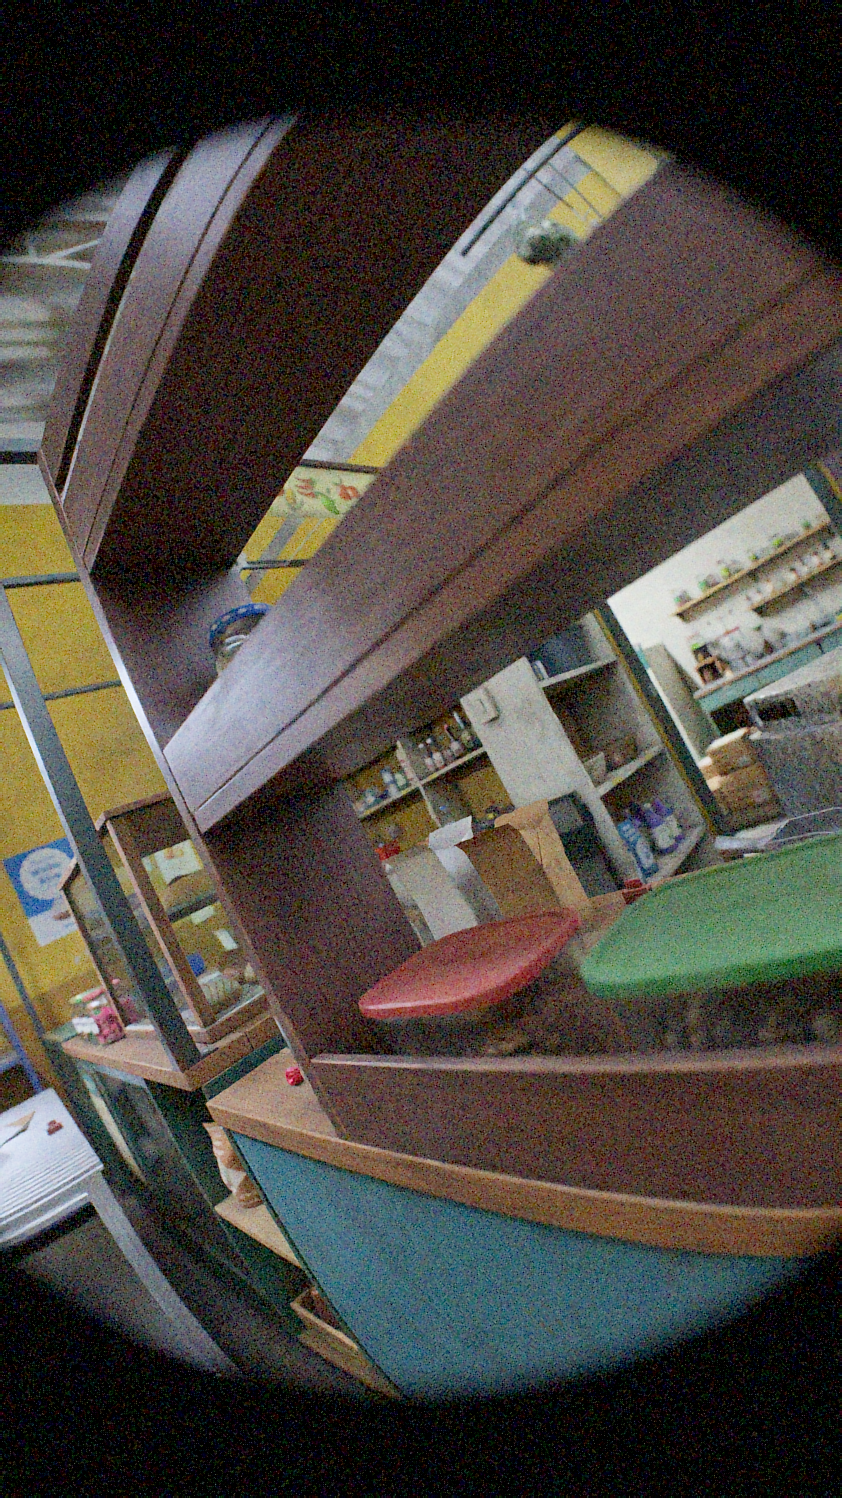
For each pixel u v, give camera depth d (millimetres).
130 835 992
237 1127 735
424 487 266
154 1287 952
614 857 1872
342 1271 685
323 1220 662
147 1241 2005
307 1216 698
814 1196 221
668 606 6001
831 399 202
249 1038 926
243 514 606
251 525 633
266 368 433
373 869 649
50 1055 2590
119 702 3817
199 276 334
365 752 544
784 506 5004
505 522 244
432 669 337
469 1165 394
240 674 417
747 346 167
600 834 1885
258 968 533
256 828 580
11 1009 2782
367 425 2937
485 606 264
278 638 374
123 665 558
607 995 312
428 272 410
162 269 357
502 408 229
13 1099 2617
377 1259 589
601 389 201
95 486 506
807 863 318
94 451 491
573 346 203
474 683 464
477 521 252
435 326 2510
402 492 275
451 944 551
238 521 614
